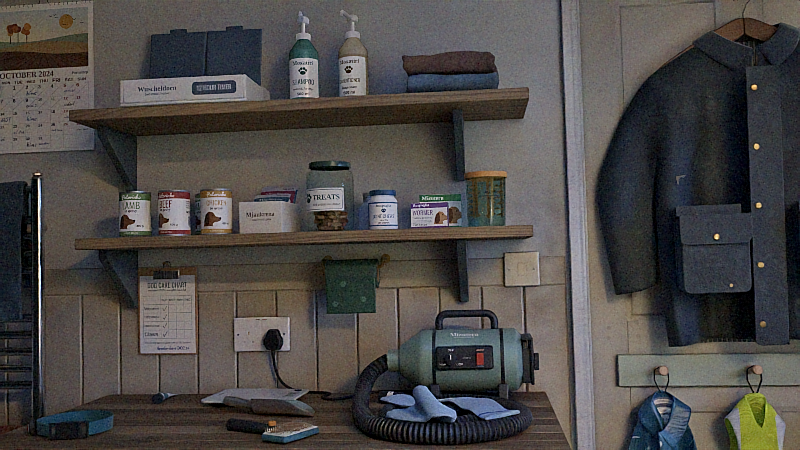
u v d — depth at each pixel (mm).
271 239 1760
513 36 1947
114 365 2028
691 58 1933
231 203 1849
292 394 1840
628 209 1935
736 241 1789
